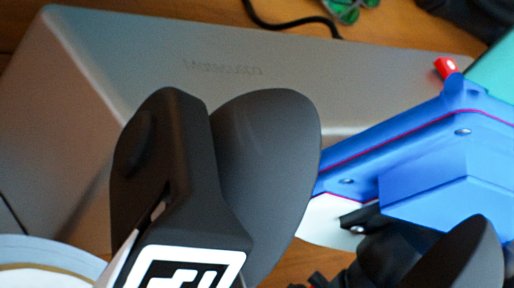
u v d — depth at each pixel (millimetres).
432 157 321
